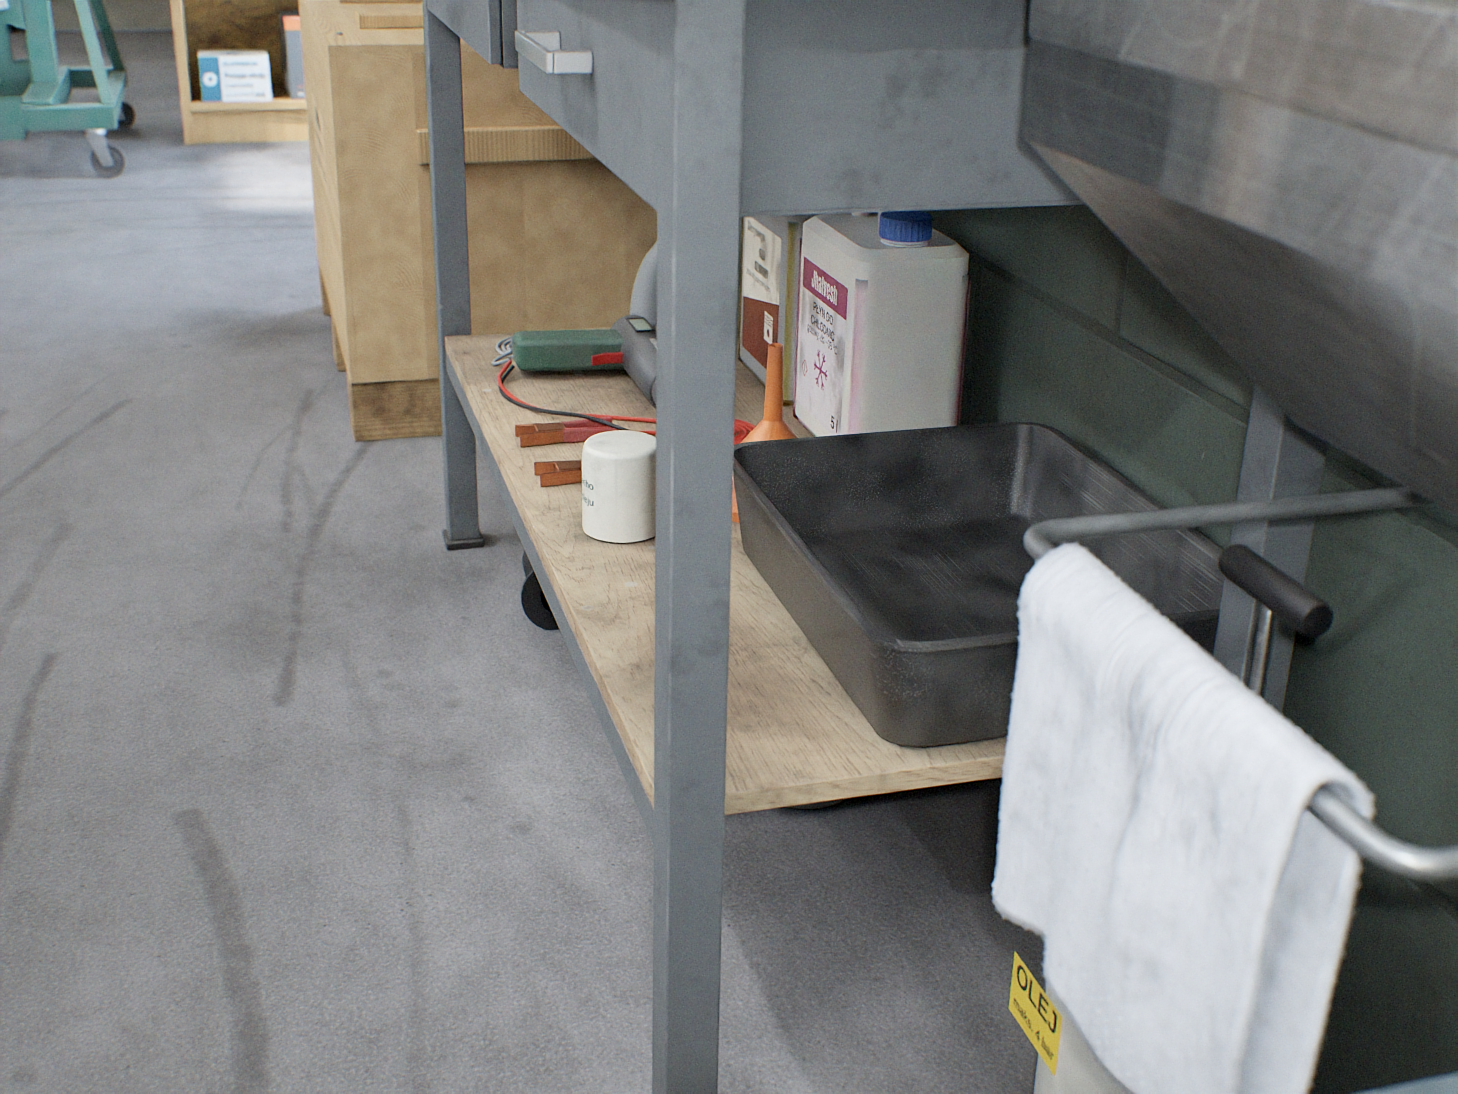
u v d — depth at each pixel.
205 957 1.469
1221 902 0.745
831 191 1.023
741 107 0.947
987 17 1.008
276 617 2.091
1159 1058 0.805
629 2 1.021
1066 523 0.944
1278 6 0.653
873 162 1.024
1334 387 0.799
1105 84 0.792
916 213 1.701
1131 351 1.508
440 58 2.047
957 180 1.043
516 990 1.438
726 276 0.983
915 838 1.668
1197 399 1.407
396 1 2.999
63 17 7.472
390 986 1.439
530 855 1.625
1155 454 1.481
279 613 2.102
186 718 1.854
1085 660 0.836
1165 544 1.413
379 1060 1.353
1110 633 0.820
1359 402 0.785
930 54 1.007
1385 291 0.617
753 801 1.181
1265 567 0.974
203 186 4.466
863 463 1.586
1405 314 0.621
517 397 1.959
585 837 1.656
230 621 2.078
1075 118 0.823
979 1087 1.340
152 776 1.741
